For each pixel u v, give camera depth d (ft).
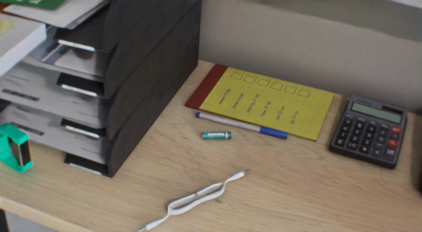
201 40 3.620
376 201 2.695
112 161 2.670
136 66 2.670
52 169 2.734
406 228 2.558
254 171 2.821
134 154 2.864
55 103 2.750
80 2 2.588
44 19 2.449
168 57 3.039
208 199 2.627
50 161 2.778
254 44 3.511
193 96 3.265
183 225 2.511
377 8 3.130
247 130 3.075
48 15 2.476
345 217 2.601
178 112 3.163
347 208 2.649
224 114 3.152
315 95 3.354
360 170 2.871
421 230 2.550
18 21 1.942
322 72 3.453
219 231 2.497
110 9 2.299
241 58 3.591
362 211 2.637
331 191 2.736
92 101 2.784
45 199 2.571
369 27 3.204
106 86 2.436
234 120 3.137
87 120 2.659
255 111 3.192
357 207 2.657
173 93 3.255
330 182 2.788
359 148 2.946
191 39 3.320
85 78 2.563
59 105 2.739
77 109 2.723
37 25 1.924
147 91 2.877
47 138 2.871
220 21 3.507
